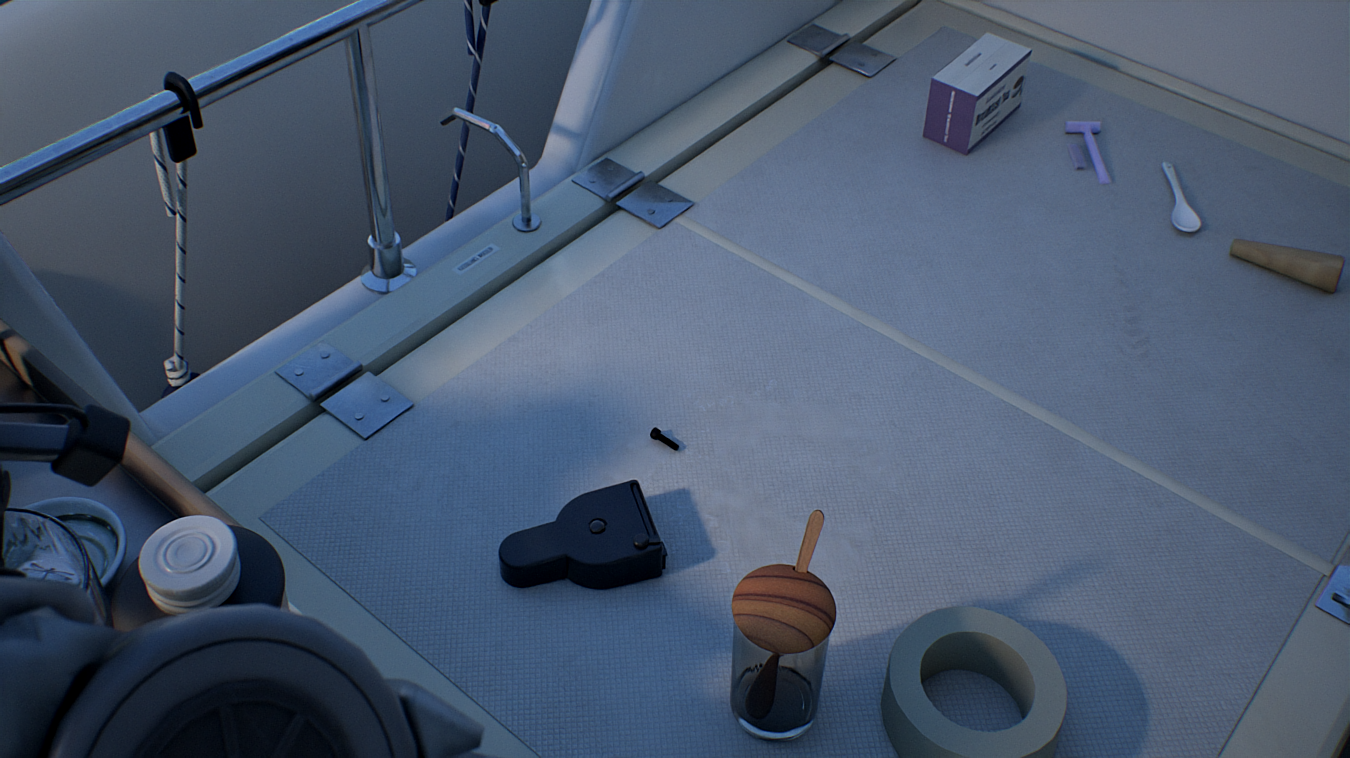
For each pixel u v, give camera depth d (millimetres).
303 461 1219
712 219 1495
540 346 1336
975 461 1230
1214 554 1154
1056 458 1235
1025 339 1355
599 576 1105
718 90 1697
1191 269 1443
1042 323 1374
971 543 1159
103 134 1099
